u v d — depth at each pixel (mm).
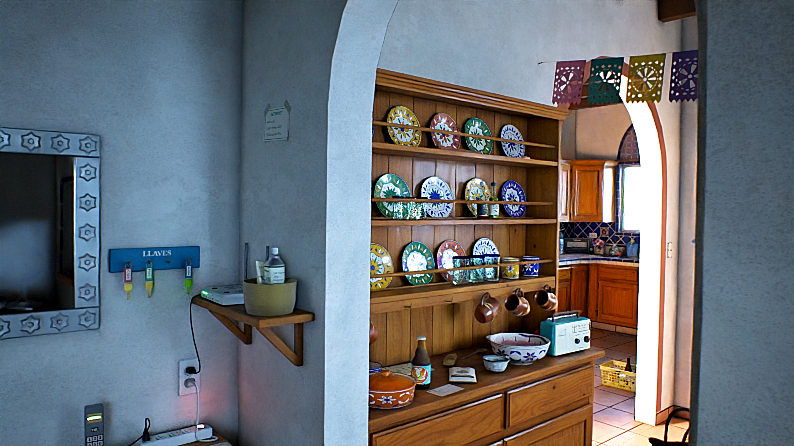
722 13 648
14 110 1498
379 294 2151
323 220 1543
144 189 1726
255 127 1842
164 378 1776
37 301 1533
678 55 2454
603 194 7572
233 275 1922
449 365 2370
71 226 1585
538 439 2356
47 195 1544
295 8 1656
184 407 1819
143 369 1733
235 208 1921
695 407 814
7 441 1500
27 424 1531
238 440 1942
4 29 1477
